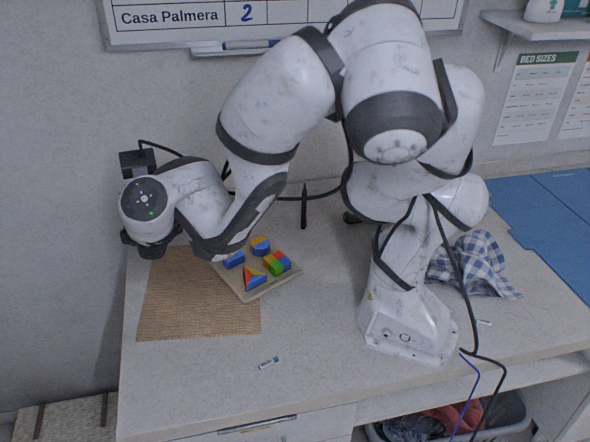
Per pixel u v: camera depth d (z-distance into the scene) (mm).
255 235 1259
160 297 1064
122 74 1098
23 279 1375
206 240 743
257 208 669
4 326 1463
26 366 1590
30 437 1497
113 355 1658
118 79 1102
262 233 1266
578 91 1445
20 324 1474
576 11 1171
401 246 858
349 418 1114
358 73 502
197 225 748
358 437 1734
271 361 923
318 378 906
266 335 988
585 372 1423
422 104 476
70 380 1684
